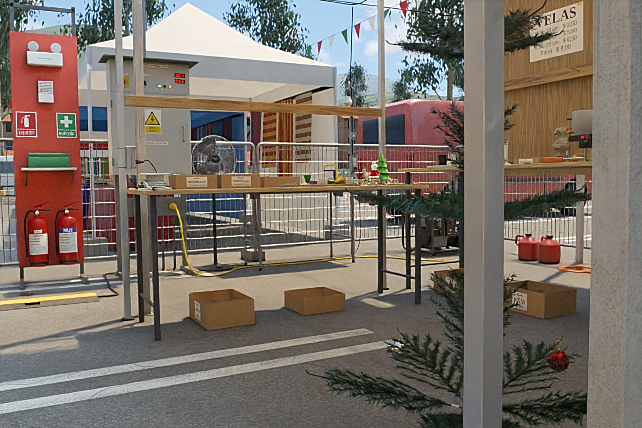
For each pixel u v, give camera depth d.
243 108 3.517
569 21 3.573
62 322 3.236
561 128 3.021
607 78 0.672
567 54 3.600
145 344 2.780
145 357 2.571
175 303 3.719
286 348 2.688
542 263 5.209
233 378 2.285
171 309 3.544
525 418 1.257
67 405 2.015
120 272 4.783
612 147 0.670
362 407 1.974
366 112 3.929
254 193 4.925
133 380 2.271
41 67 4.560
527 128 3.914
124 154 3.222
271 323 3.165
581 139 3.035
